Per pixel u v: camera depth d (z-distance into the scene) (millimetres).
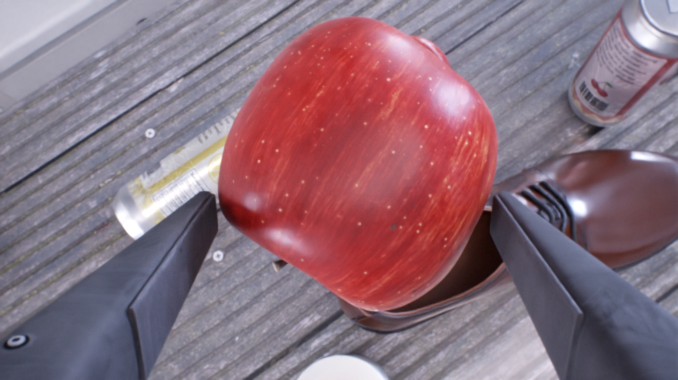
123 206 442
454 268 431
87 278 107
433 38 518
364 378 352
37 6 611
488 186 145
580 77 445
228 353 458
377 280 132
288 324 460
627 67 381
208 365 457
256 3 548
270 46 534
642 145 471
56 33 618
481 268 432
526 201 372
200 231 140
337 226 125
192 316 470
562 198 385
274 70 143
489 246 440
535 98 492
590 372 92
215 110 521
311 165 125
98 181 513
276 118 132
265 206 130
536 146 480
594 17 507
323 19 536
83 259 494
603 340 89
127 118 528
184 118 522
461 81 138
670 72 376
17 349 85
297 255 131
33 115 539
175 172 444
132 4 688
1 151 532
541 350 434
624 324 90
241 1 551
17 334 89
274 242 132
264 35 538
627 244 404
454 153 130
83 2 608
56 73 708
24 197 516
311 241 128
